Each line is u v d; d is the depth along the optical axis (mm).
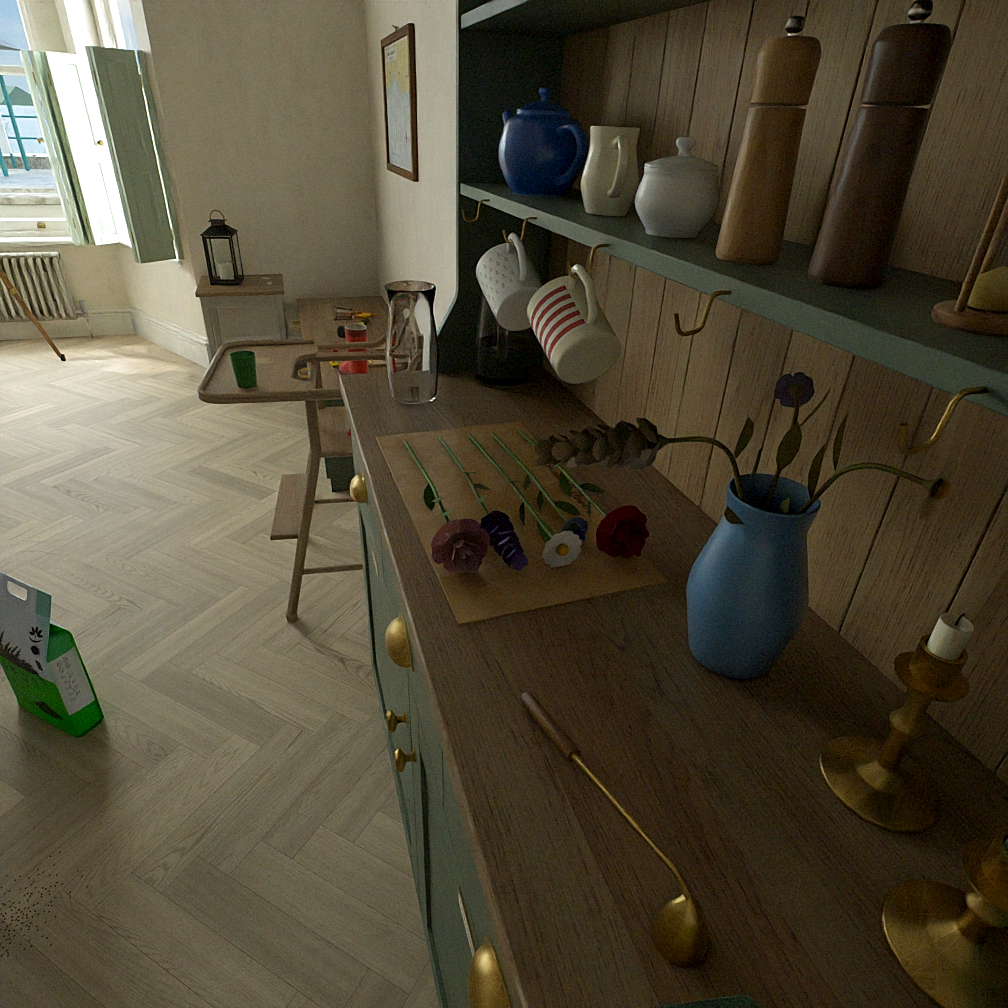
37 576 2200
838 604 709
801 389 652
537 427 1174
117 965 1211
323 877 1363
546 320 734
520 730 588
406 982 1203
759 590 585
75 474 2818
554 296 734
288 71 3423
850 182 477
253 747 1637
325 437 1955
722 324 840
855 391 653
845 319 420
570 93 1171
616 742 580
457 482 981
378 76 3220
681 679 649
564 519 869
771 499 626
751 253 572
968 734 581
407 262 3088
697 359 902
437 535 761
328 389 1745
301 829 1453
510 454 1054
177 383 3794
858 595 681
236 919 1287
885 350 394
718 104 796
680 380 948
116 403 3508
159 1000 1166
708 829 510
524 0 844
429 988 1196
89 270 4352
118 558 2303
